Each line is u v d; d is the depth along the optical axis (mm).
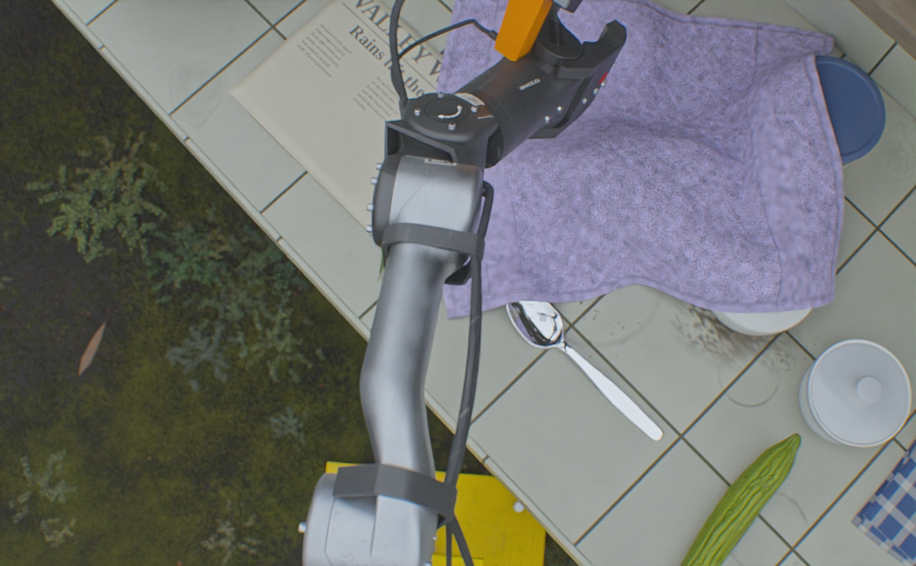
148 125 1954
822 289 925
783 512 933
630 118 1001
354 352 1835
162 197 1917
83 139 1949
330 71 1048
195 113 1043
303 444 1796
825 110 926
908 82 995
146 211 1910
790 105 931
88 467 1790
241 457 1792
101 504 1773
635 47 1020
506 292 965
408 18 1067
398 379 585
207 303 1861
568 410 961
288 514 1766
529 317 979
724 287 915
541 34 811
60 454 1796
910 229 1000
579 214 957
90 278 1879
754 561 923
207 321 1855
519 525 1742
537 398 964
